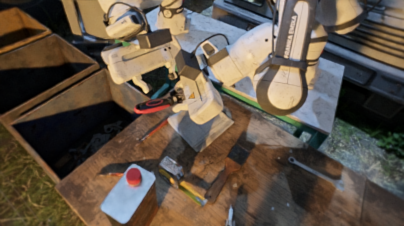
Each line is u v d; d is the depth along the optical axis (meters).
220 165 0.747
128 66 0.551
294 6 0.445
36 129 1.203
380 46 1.557
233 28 1.299
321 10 0.756
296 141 0.833
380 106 1.797
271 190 0.701
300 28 0.447
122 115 1.627
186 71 0.518
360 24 1.550
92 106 1.456
